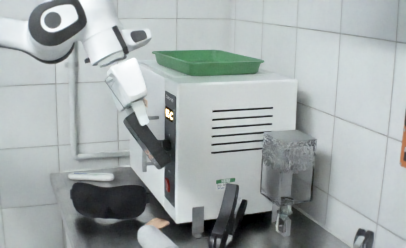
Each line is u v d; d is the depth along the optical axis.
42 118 1.669
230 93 1.256
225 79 1.283
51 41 0.972
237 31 1.776
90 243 1.232
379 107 1.127
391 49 1.077
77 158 1.717
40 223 1.740
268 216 1.408
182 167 1.253
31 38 0.982
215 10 1.799
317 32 1.333
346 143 1.248
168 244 1.129
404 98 1.050
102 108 1.733
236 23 1.779
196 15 1.779
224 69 1.337
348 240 1.256
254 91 1.278
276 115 1.315
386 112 1.106
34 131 1.668
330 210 1.325
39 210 1.729
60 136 1.703
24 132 1.657
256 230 1.329
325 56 1.308
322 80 1.327
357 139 1.207
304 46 1.395
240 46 1.762
